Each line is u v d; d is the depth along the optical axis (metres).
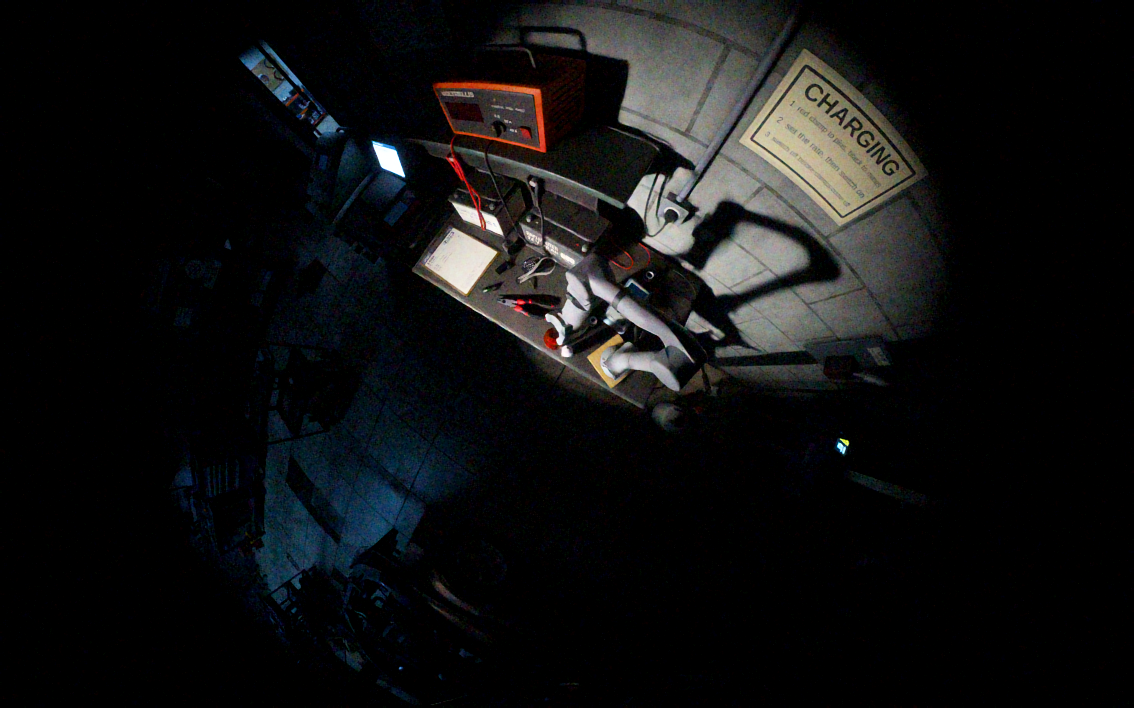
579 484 1.527
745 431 1.531
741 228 0.509
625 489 1.510
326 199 0.801
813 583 1.105
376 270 1.805
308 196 0.835
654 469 1.525
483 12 0.215
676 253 0.806
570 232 0.697
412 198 0.814
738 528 1.391
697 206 0.548
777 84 0.161
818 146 0.193
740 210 0.461
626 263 0.851
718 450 1.416
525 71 0.269
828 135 0.164
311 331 1.751
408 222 0.842
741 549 1.346
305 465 1.543
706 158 0.379
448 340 1.693
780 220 0.396
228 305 1.213
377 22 0.209
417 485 1.535
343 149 0.678
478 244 0.873
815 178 0.244
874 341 0.368
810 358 0.714
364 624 0.626
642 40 0.213
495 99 0.297
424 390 1.645
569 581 1.384
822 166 0.215
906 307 0.229
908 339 0.260
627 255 0.856
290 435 1.592
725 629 0.878
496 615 0.760
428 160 0.989
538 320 0.829
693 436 1.551
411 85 0.474
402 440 1.591
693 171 0.451
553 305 0.825
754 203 0.413
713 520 1.425
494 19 0.232
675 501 1.476
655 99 0.325
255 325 1.594
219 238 1.799
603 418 1.592
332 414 1.479
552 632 0.751
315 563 1.323
